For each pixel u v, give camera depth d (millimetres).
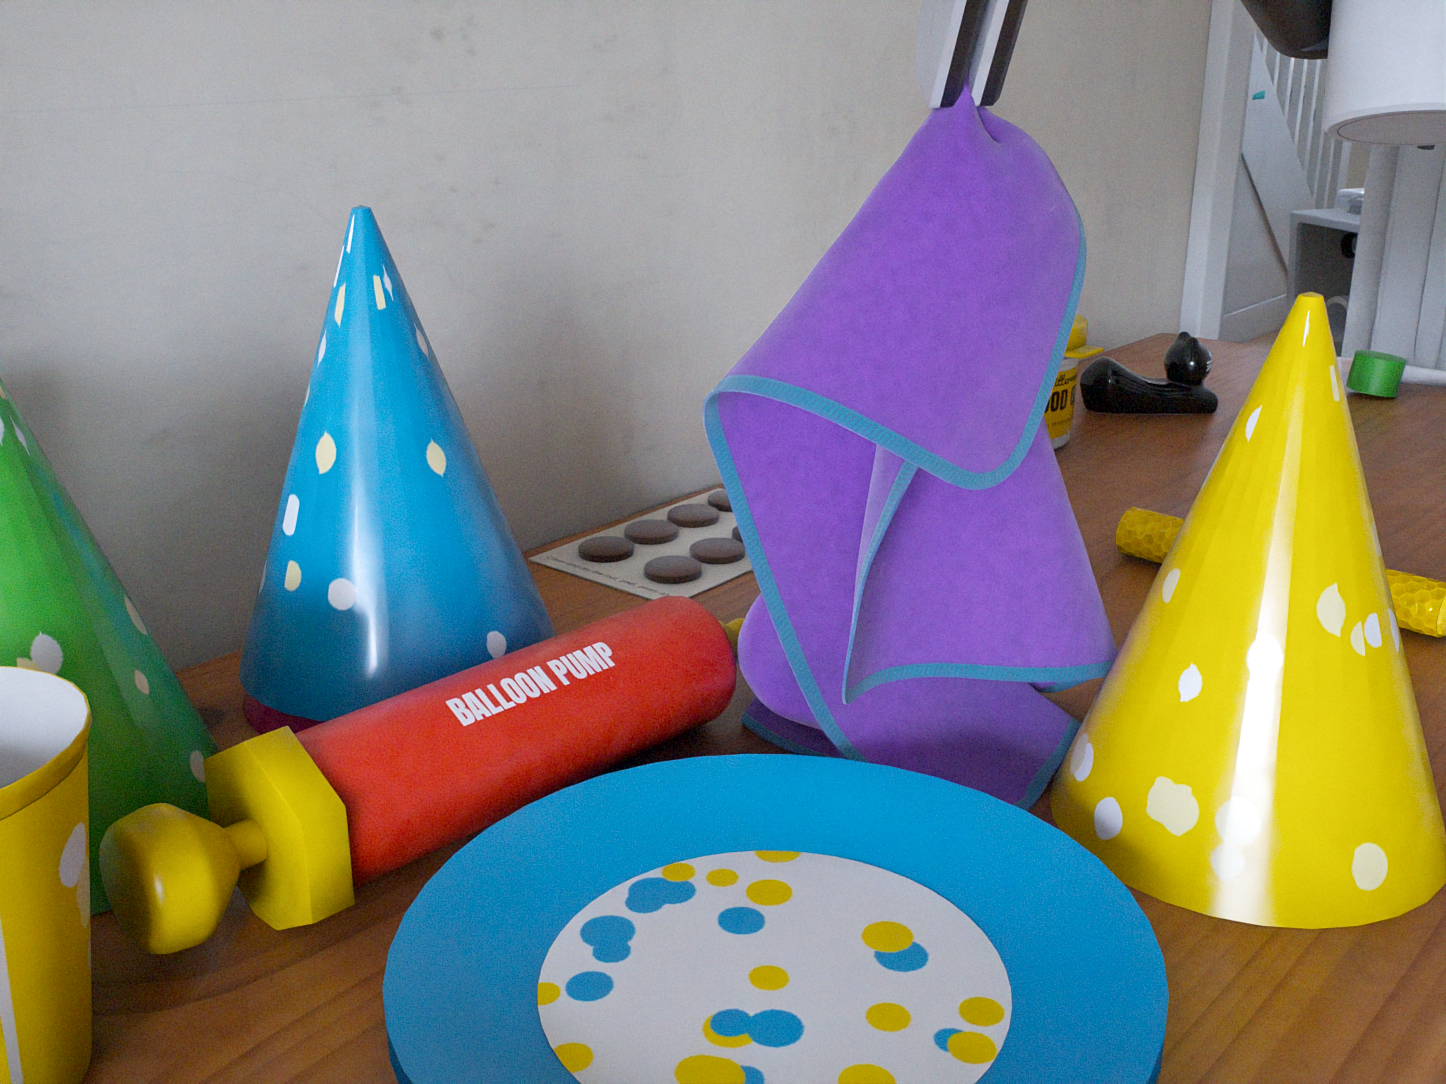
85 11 482
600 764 438
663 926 365
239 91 528
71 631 389
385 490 462
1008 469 407
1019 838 385
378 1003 352
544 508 688
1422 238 1817
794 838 401
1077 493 721
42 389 500
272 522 580
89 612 395
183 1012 350
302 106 548
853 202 811
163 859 344
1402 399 887
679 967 349
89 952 327
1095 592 452
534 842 387
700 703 463
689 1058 319
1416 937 373
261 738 370
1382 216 1973
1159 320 1130
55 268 494
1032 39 908
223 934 380
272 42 534
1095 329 1056
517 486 672
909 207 392
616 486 721
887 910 371
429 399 470
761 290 770
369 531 462
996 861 379
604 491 716
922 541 438
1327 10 569
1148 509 696
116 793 393
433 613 467
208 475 554
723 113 718
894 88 815
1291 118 4880
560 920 368
